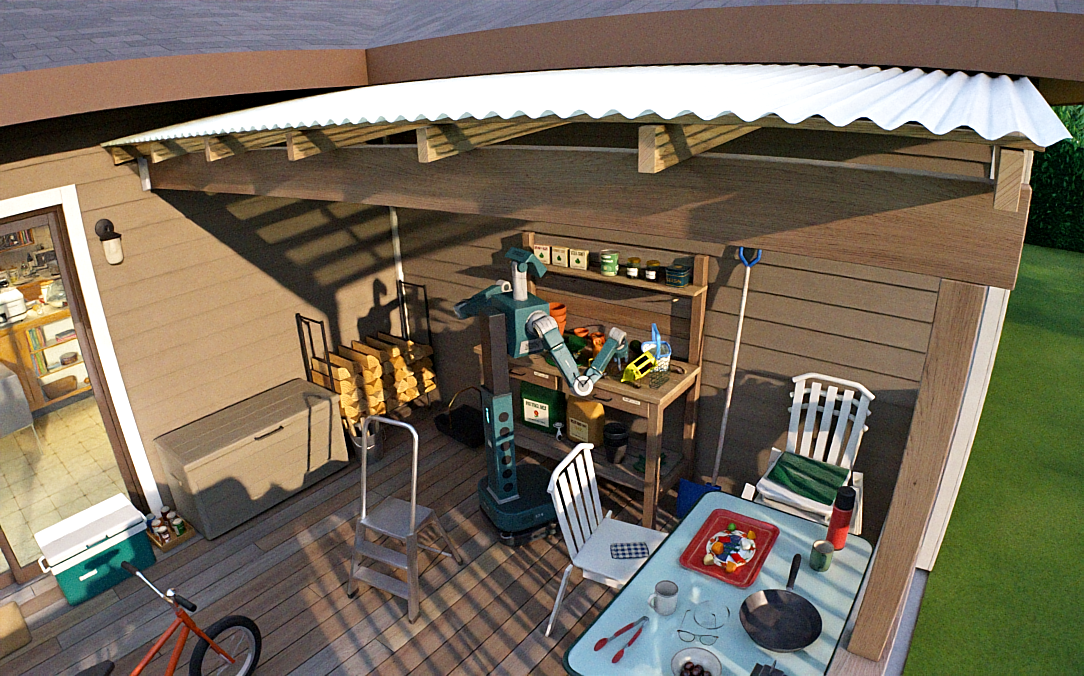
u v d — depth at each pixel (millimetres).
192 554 3386
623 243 3629
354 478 4138
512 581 3208
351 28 4134
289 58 3220
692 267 3368
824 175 1168
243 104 3608
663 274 3492
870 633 1411
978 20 1778
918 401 1188
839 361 3051
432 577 3246
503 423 3263
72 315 3082
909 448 1227
